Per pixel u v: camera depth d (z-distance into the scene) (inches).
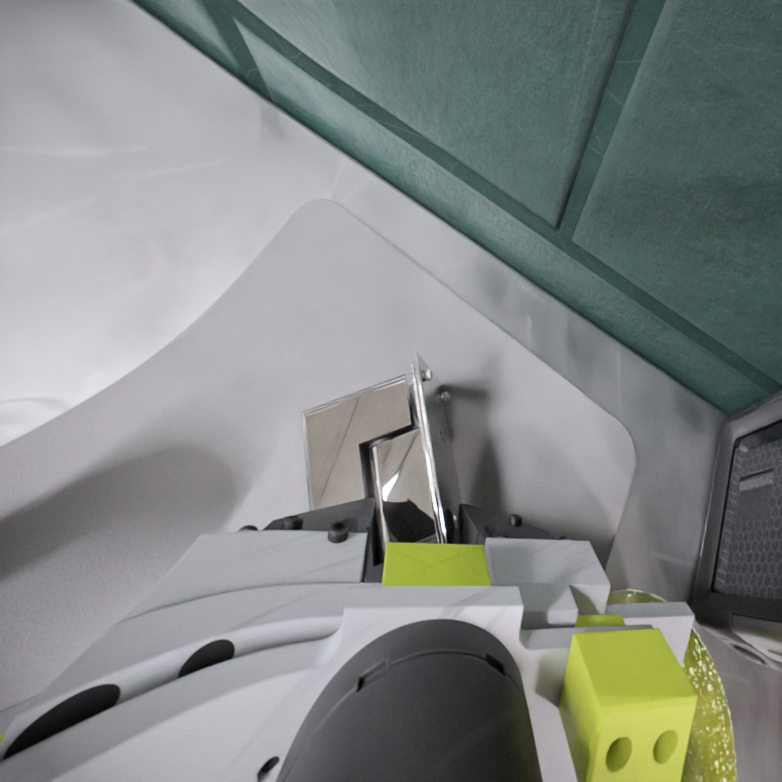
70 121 9.74
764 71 5.75
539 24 6.63
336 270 9.92
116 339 8.67
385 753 3.05
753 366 10.29
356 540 5.13
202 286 9.24
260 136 10.62
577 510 9.73
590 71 6.80
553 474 9.83
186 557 4.49
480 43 7.31
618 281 10.26
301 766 3.37
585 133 7.69
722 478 10.66
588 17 6.24
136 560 7.67
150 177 9.70
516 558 5.64
